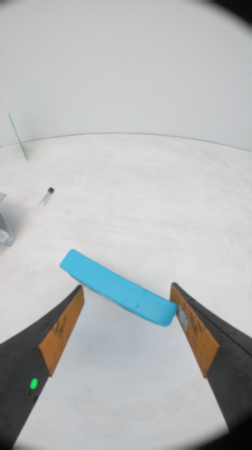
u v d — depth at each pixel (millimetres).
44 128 326
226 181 244
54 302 141
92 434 59
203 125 306
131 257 169
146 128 334
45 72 211
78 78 230
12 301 139
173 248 172
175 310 83
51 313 72
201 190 228
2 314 130
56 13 110
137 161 272
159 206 209
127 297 92
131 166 263
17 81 216
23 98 252
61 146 316
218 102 244
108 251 174
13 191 238
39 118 301
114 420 69
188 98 253
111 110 297
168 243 176
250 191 230
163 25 128
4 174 270
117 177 246
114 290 95
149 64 201
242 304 123
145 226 191
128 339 119
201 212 202
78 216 203
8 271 159
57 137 347
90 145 312
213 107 258
